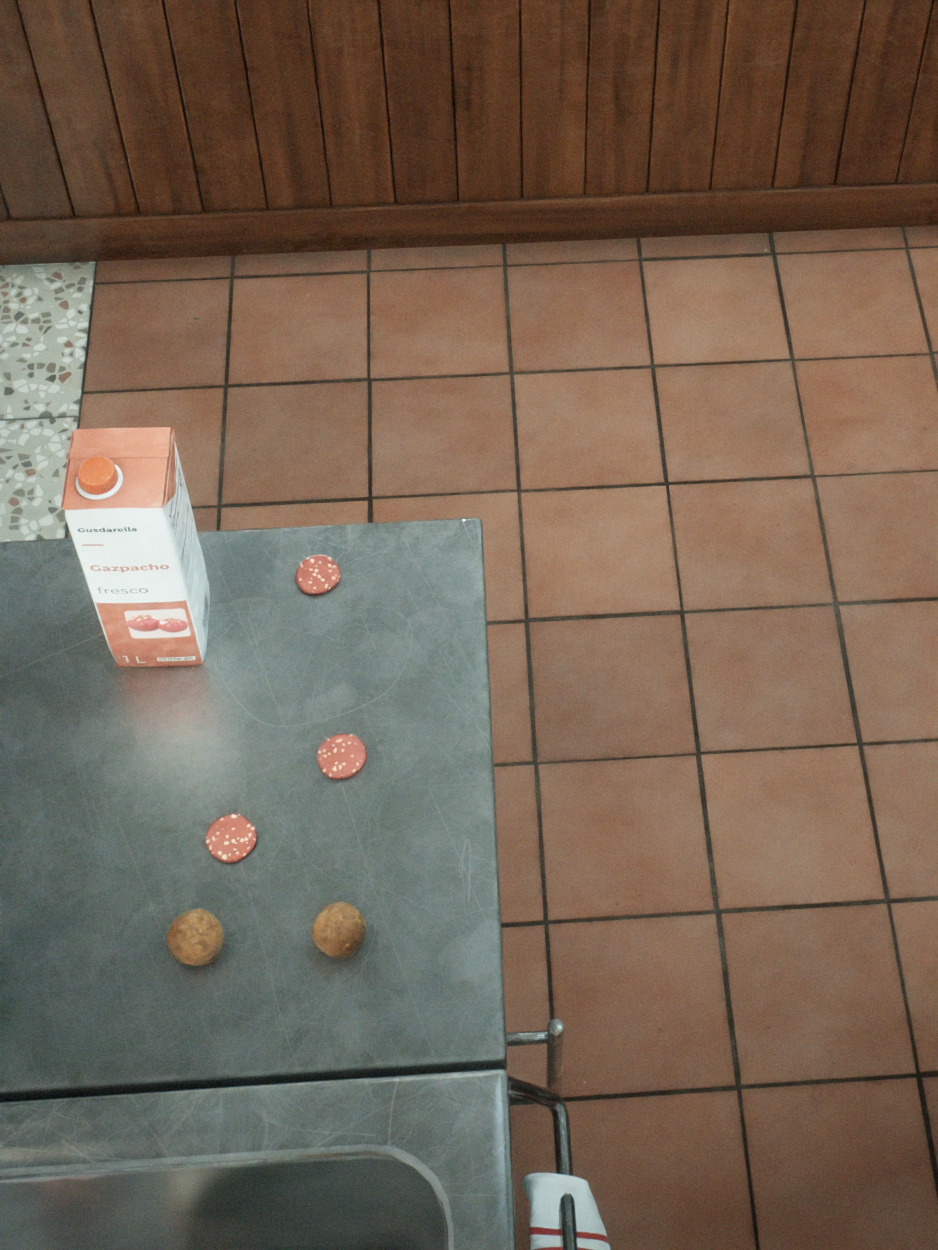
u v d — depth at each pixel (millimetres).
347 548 1609
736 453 2722
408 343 2836
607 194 2903
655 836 2366
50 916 1410
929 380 2808
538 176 2863
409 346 2833
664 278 2921
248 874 1432
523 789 2401
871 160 2887
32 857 1437
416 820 1460
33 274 2908
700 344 2843
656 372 2810
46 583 1584
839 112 2805
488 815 1463
